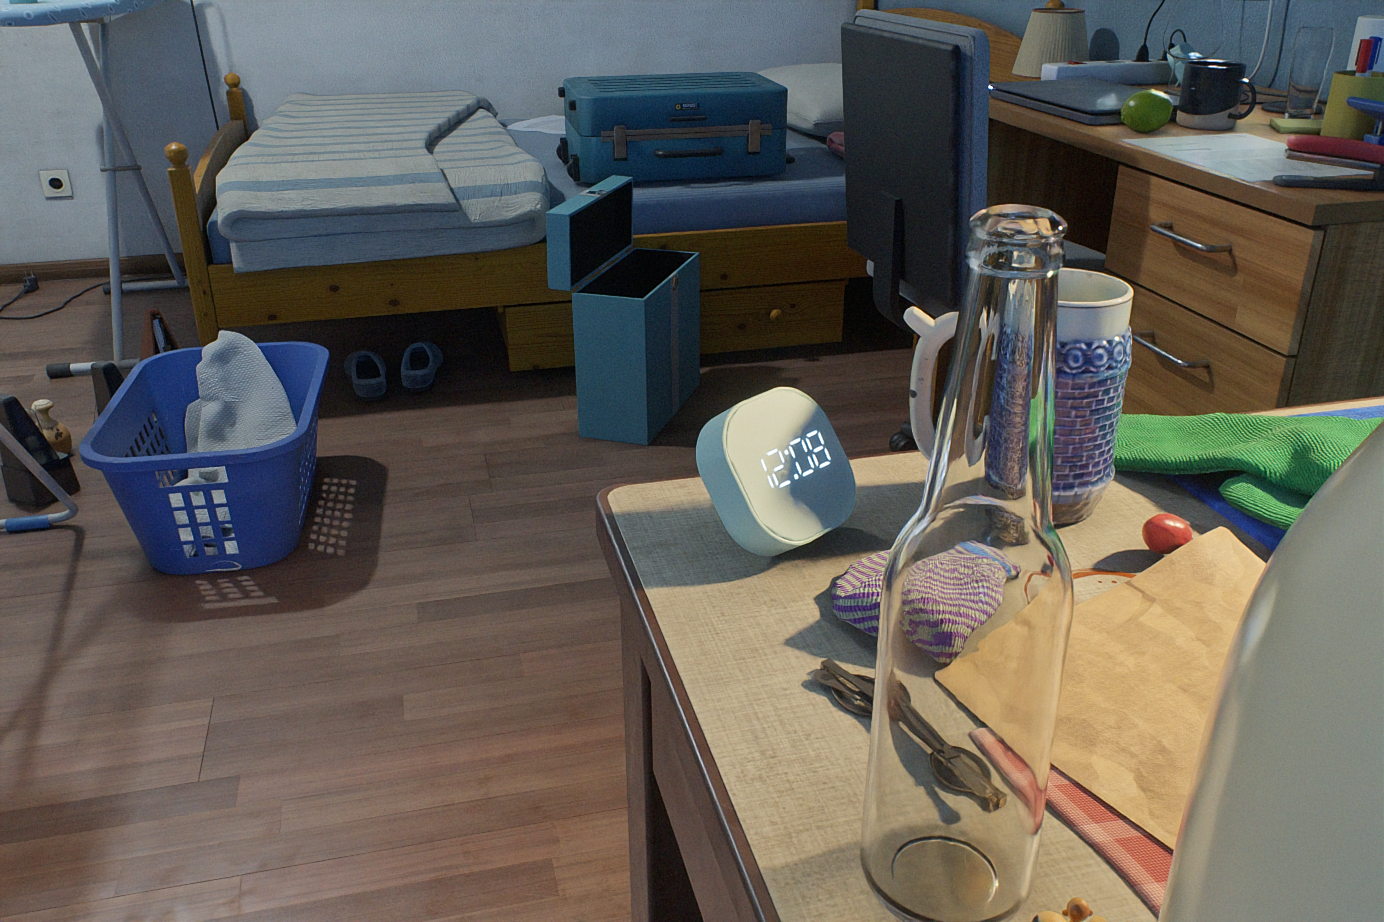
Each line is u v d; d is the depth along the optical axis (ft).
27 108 11.540
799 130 11.786
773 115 9.415
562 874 4.678
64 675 5.914
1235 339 5.048
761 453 2.042
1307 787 0.503
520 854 4.778
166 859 4.765
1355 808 0.476
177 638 6.208
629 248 9.254
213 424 7.714
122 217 12.153
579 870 4.696
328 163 8.613
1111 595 1.948
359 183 8.484
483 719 5.573
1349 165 4.703
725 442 2.002
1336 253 4.608
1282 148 5.496
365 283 8.869
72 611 6.454
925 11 11.466
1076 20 8.679
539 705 5.668
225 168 8.536
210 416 7.712
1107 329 2.020
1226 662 0.620
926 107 5.874
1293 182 4.751
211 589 6.653
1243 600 1.939
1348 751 0.483
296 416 8.050
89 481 7.921
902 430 8.051
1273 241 4.765
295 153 9.035
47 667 5.978
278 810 5.019
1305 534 0.570
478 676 5.885
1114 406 2.093
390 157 8.798
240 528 6.674
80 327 10.841
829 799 1.523
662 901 2.496
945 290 6.089
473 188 8.731
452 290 9.051
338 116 10.616
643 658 1.939
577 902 4.545
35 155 11.725
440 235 8.792
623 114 9.167
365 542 7.134
